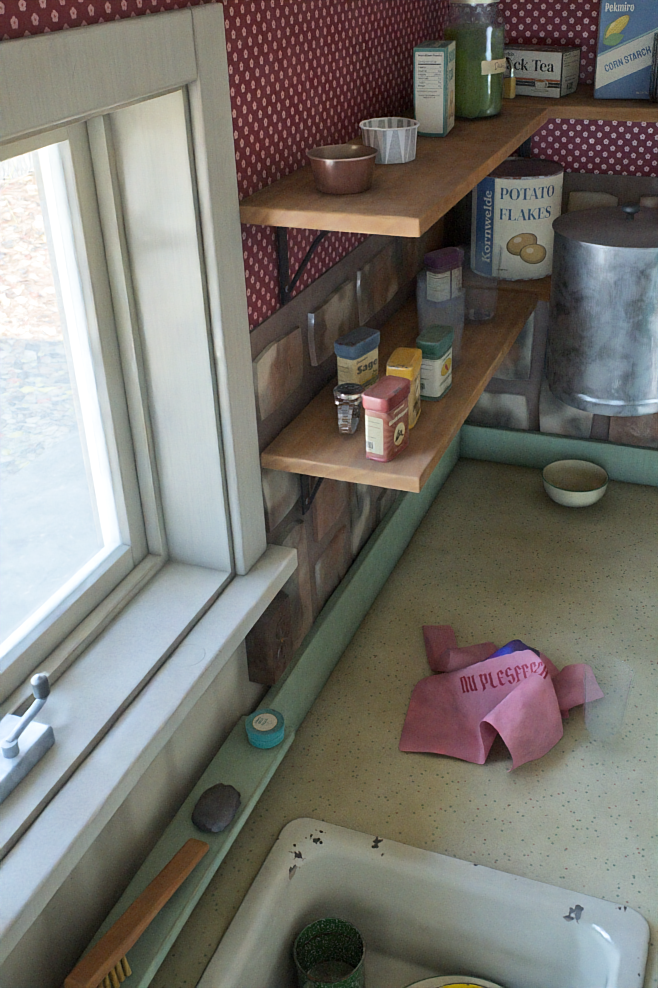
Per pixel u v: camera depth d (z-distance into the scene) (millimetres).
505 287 1761
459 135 1409
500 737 1451
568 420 2080
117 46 855
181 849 1106
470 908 1233
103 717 1025
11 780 935
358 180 1126
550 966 1222
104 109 876
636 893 1217
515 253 1766
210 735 1256
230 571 1246
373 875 1269
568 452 2094
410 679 1565
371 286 1555
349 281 1466
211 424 1156
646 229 1446
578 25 1756
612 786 1365
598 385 1503
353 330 1364
